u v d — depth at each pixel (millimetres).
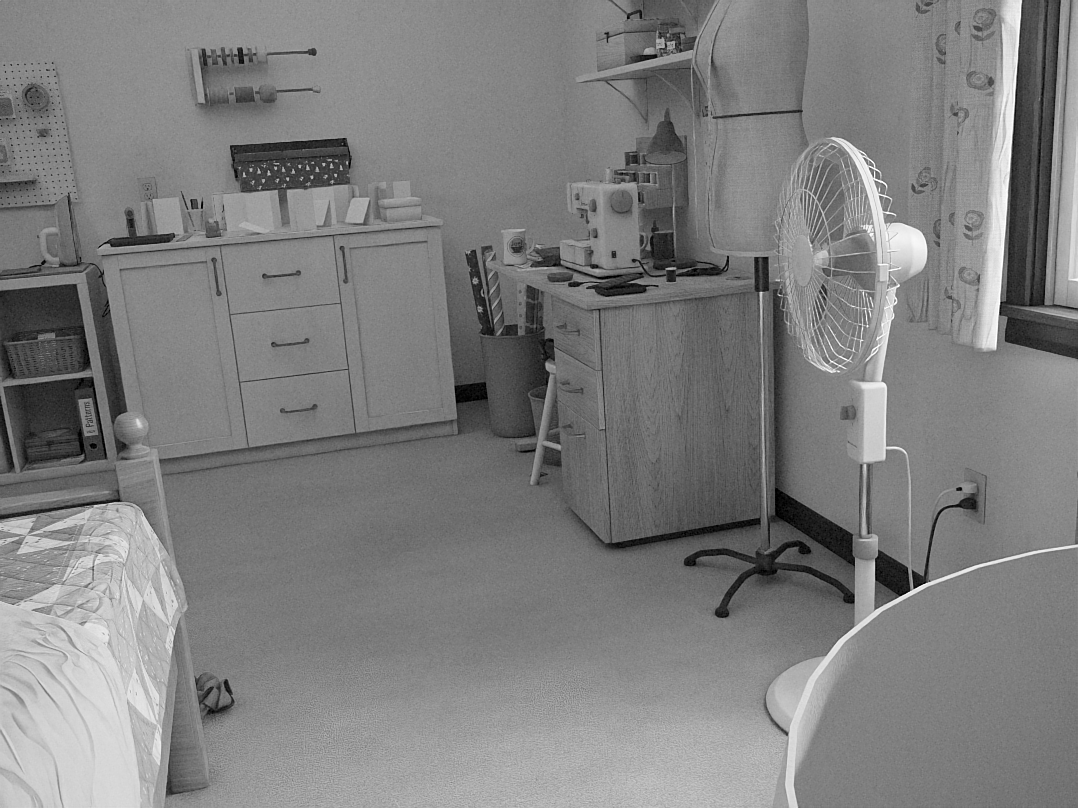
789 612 2647
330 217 4235
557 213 4943
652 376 3007
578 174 4773
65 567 1593
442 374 4366
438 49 4630
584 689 2347
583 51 4492
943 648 235
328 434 4291
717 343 3040
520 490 3701
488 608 2786
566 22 4656
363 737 2216
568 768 2059
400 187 4484
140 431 1899
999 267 1962
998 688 250
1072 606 245
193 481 4062
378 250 4189
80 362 4201
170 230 4391
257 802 2018
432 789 2021
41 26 4190
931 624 229
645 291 2995
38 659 1258
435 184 4757
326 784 2060
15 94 4199
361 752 2161
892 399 2633
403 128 4664
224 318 4076
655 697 2294
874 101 2542
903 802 253
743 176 2430
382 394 4324
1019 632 245
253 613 2853
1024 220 2094
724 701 2259
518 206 4885
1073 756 266
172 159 4432
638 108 3984
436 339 4335
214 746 2220
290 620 2795
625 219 3268
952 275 2136
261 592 2987
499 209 4863
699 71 2491
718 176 2506
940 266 2145
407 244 4215
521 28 4708
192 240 4014
